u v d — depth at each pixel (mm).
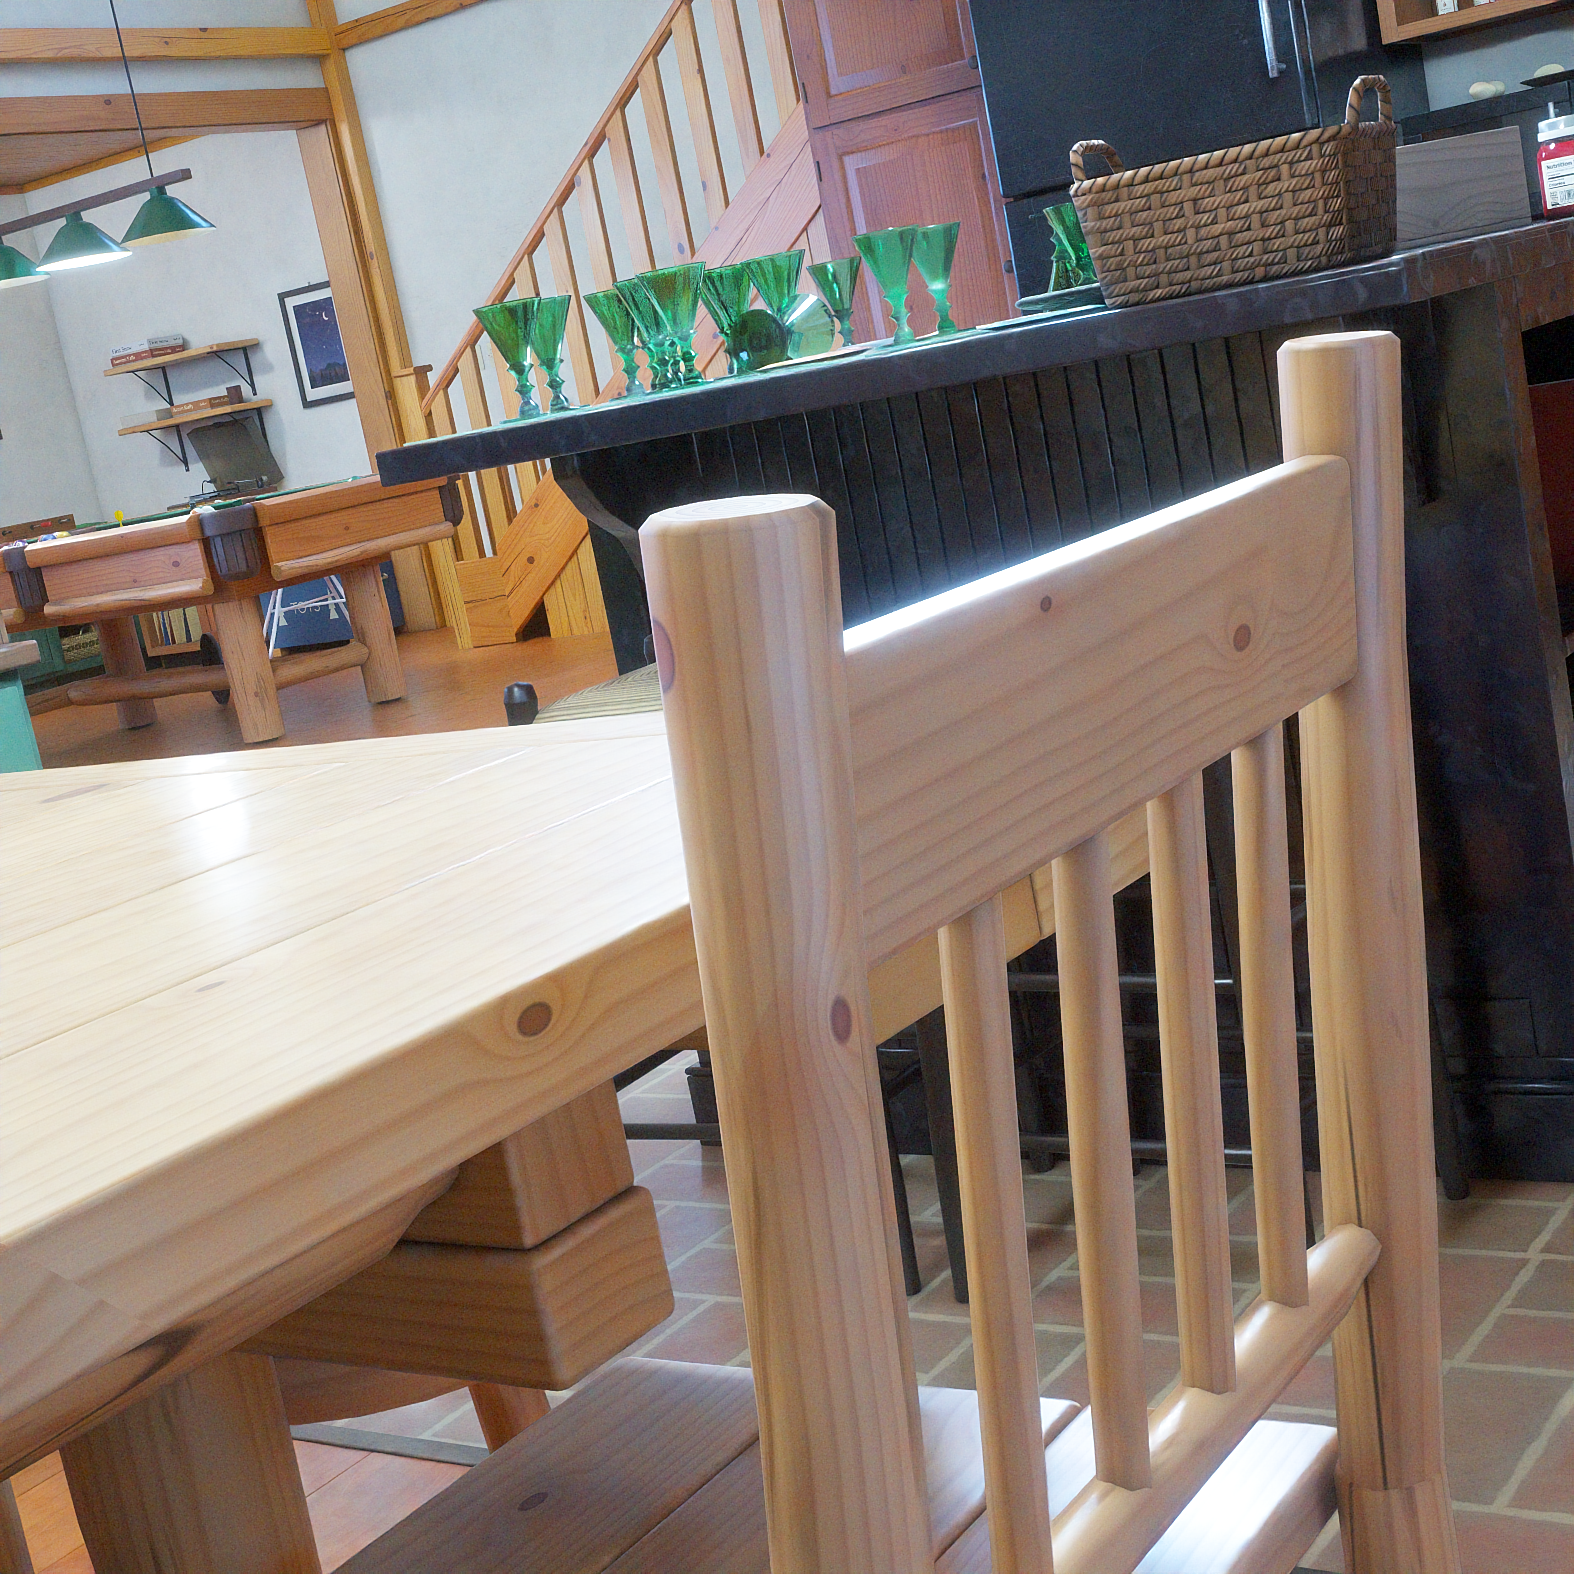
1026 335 2178
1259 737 840
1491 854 2380
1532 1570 1732
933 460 2616
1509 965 2400
